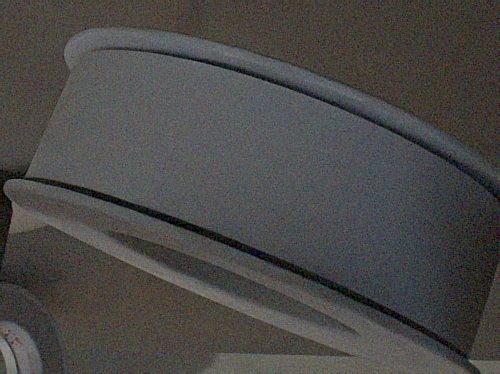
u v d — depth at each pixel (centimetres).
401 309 9.2
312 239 9.1
